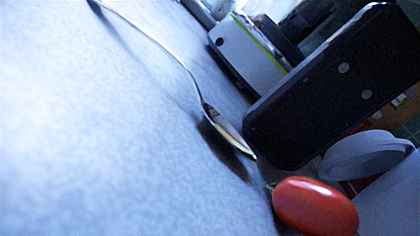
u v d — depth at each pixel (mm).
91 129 90
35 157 68
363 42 188
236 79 402
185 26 386
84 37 131
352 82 197
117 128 100
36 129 74
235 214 122
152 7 303
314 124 210
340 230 126
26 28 102
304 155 220
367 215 288
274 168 222
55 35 113
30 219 57
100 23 158
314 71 196
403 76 195
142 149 103
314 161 417
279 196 149
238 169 162
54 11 127
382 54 190
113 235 69
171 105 153
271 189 164
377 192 293
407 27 184
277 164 226
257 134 215
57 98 88
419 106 493
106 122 98
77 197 69
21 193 59
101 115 99
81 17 144
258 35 345
